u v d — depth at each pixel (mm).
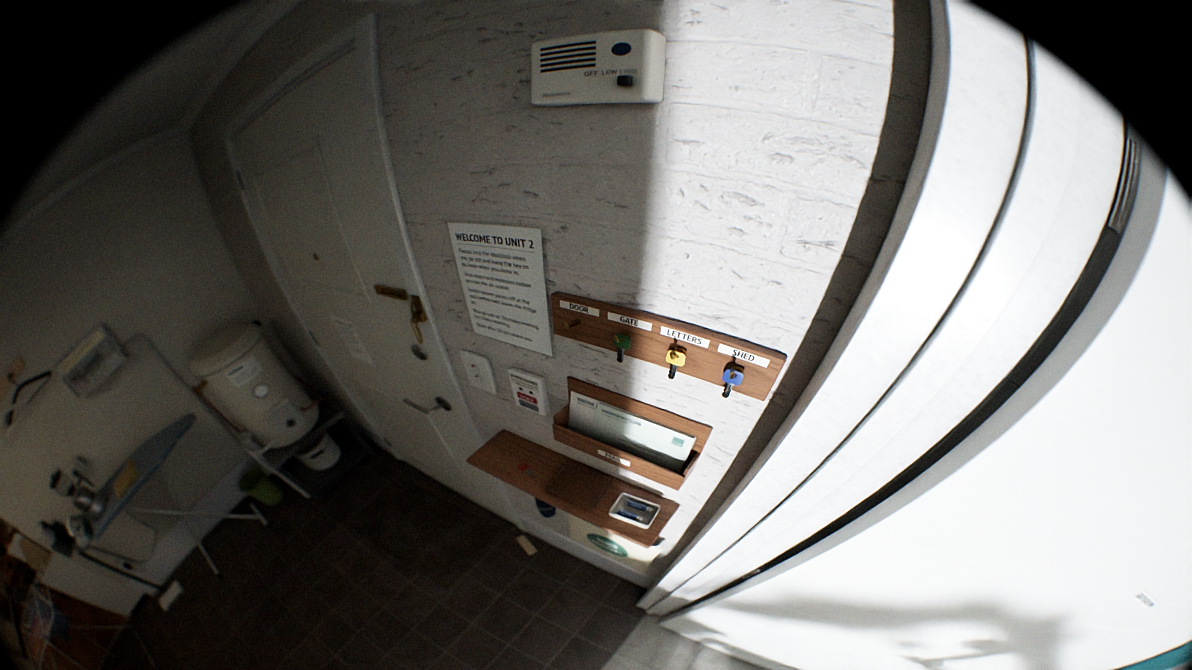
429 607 1467
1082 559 156
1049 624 217
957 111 66
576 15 131
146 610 1074
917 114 119
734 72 159
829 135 180
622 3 108
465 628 1411
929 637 404
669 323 425
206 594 1296
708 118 214
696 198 294
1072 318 158
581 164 310
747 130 210
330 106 306
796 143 201
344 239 609
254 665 1083
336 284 794
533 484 818
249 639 1181
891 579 355
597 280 439
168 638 1006
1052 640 222
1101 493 124
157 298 875
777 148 213
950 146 90
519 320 566
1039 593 212
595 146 283
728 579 727
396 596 1489
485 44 182
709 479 664
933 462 376
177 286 939
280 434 1481
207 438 1442
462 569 1611
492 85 239
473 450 1211
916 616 382
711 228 315
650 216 333
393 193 436
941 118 79
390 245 568
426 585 1543
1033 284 120
